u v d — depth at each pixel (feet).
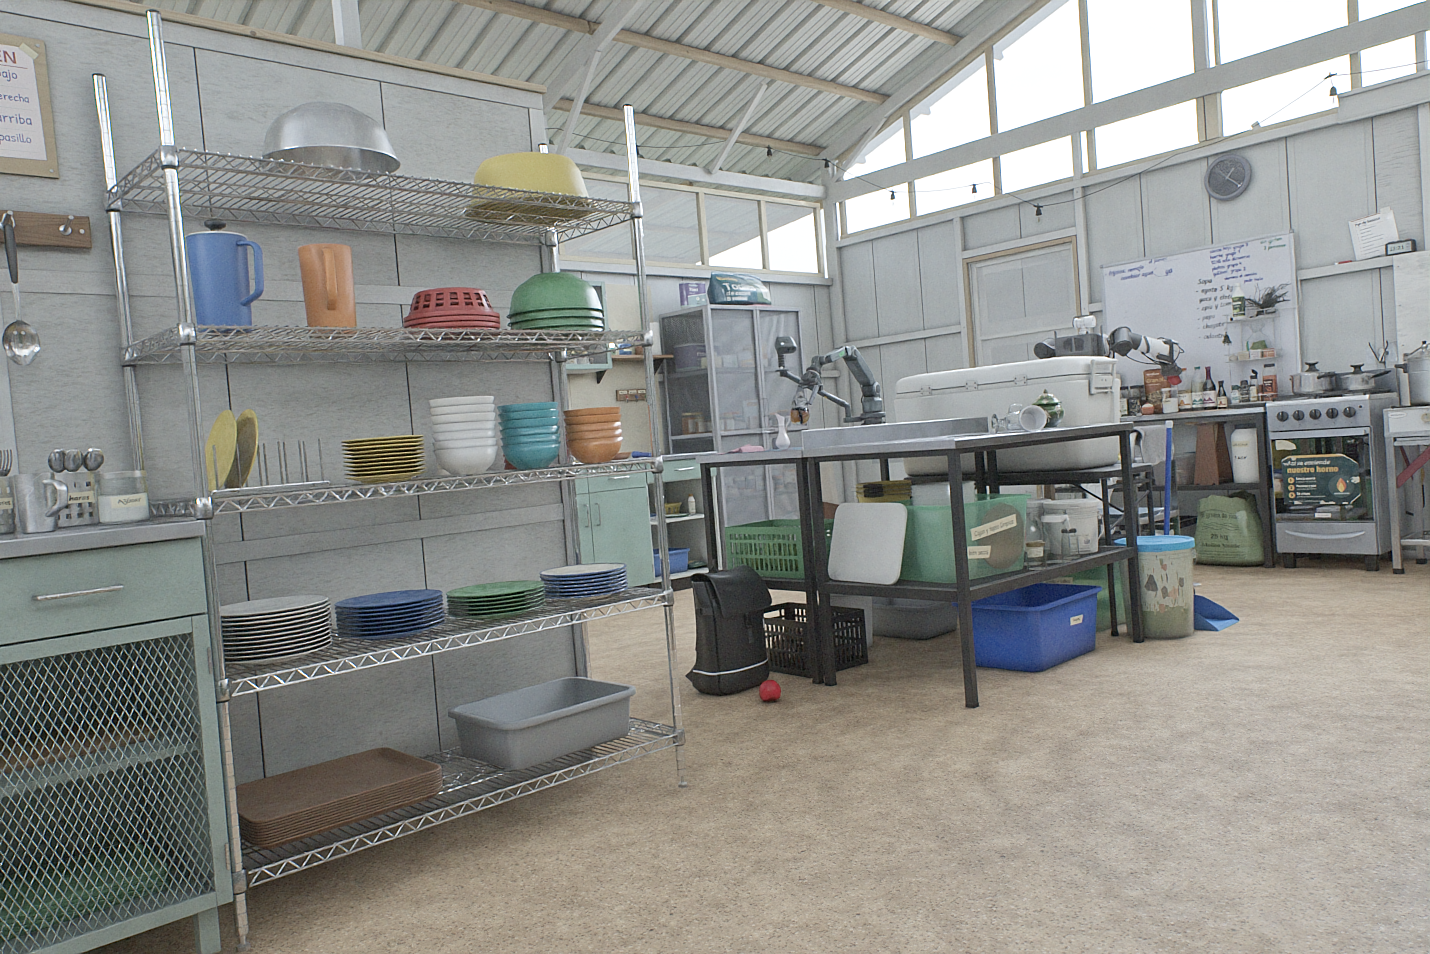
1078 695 11.959
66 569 6.386
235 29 8.790
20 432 7.751
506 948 6.930
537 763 9.075
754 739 11.214
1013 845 7.933
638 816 9.173
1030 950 6.373
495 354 10.376
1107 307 23.313
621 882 7.819
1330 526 18.937
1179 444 22.622
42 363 7.854
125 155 8.263
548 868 8.193
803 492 13.342
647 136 25.991
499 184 9.246
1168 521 15.450
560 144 22.306
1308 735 9.976
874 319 28.233
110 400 8.139
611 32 20.830
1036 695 12.094
